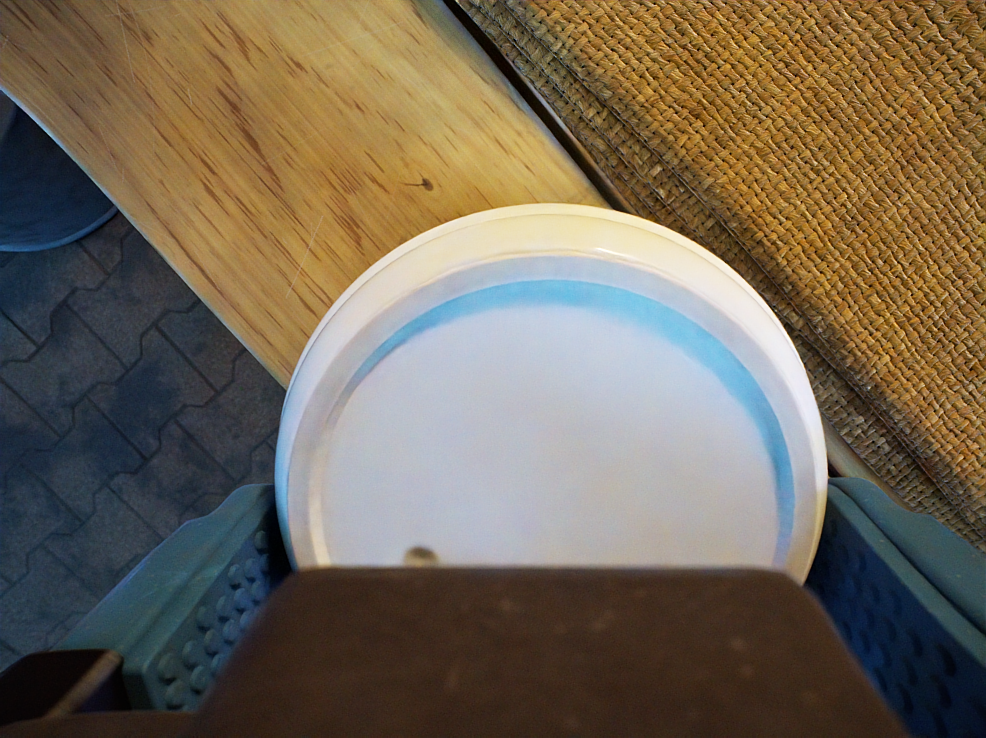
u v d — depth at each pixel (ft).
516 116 0.572
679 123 0.543
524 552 0.277
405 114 0.576
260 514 0.306
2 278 3.325
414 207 0.593
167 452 3.488
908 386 0.580
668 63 0.533
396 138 0.581
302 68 0.572
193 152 0.592
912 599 0.225
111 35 0.573
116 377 3.413
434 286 0.248
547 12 0.529
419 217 0.595
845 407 0.602
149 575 0.257
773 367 0.249
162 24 0.569
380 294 0.258
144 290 3.302
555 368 0.258
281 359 0.630
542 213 0.276
